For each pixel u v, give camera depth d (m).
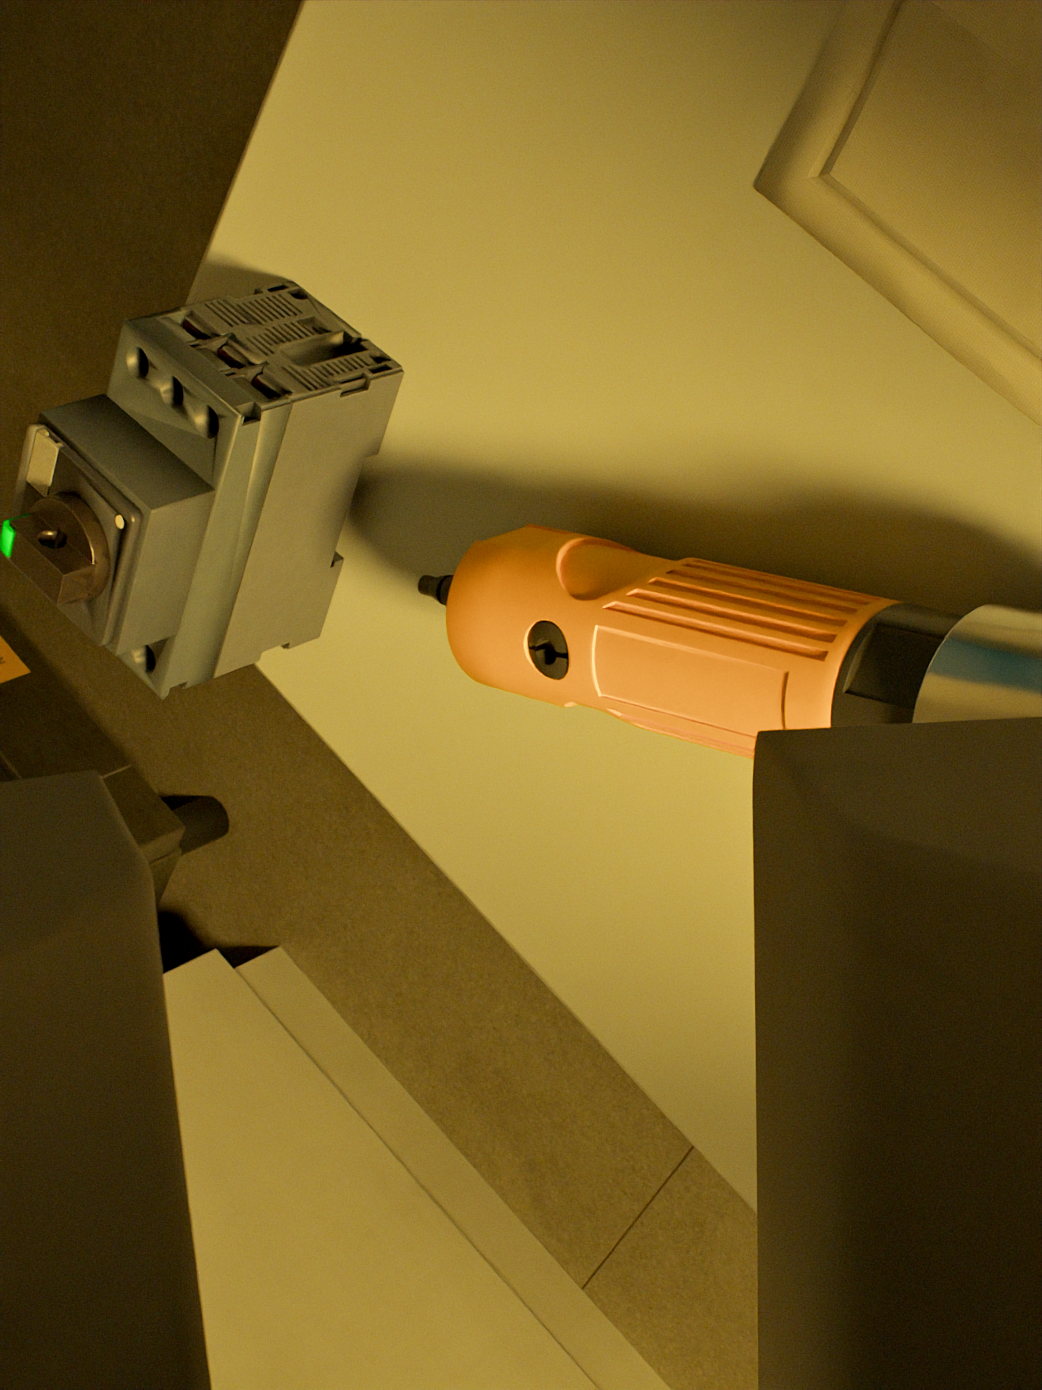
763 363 0.526
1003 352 0.484
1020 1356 0.059
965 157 0.476
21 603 2.254
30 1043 0.054
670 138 0.524
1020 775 0.072
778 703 0.491
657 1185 1.904
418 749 0.639
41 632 2.245
